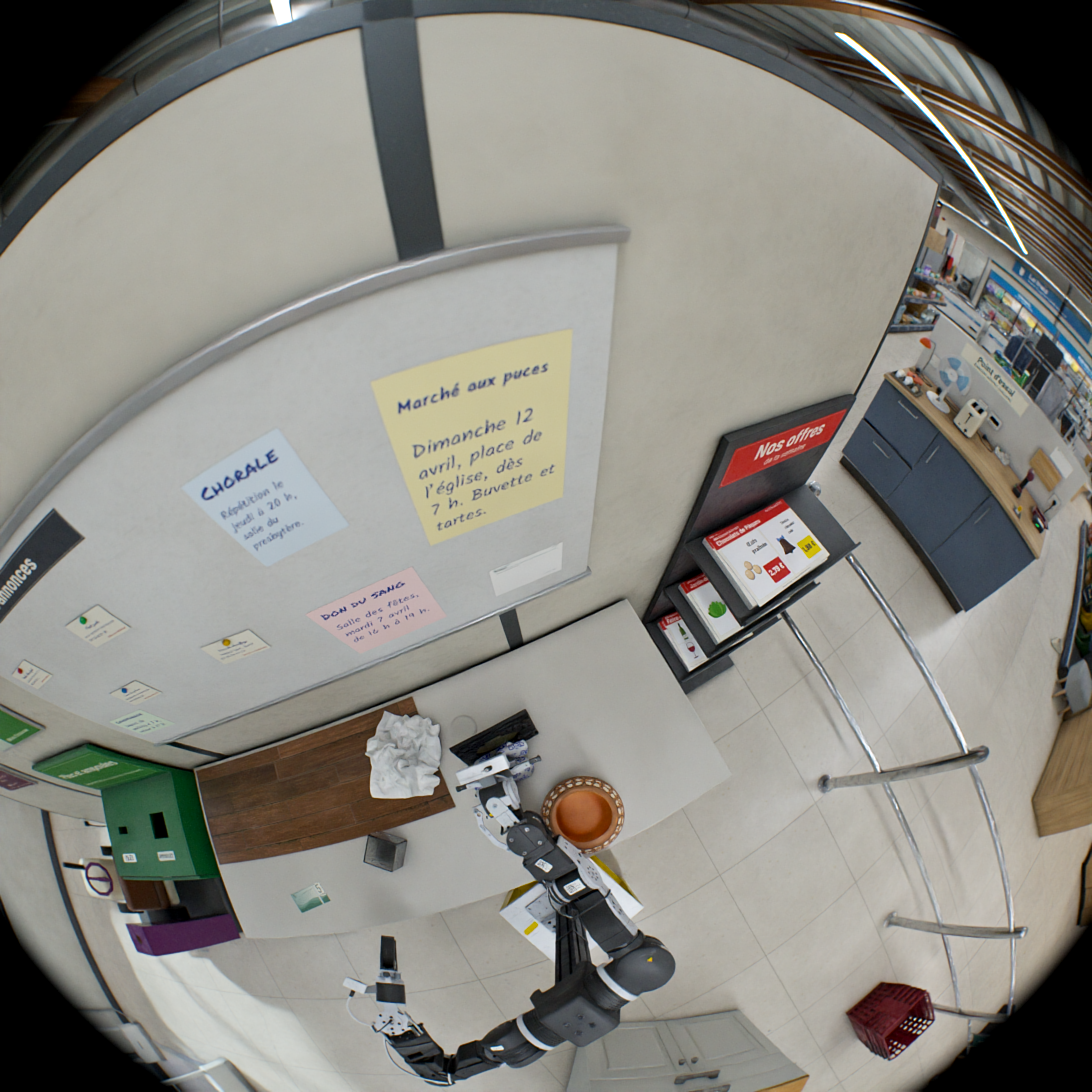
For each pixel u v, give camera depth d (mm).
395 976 412
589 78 175
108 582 308
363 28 81
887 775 1080
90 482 224
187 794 790
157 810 691
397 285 278
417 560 589
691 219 331
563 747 948
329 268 248
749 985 976
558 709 1001
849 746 1604
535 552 722
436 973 1110
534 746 951
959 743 745
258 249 202
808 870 1290
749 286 438
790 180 301
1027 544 1206
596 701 1009
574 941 676
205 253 177
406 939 1205
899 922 894
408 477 456
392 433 398
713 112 217
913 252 453
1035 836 800
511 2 92
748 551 951
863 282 495
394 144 184
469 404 415
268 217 186
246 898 651
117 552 295
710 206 321
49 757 426
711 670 1874
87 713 421
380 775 898
